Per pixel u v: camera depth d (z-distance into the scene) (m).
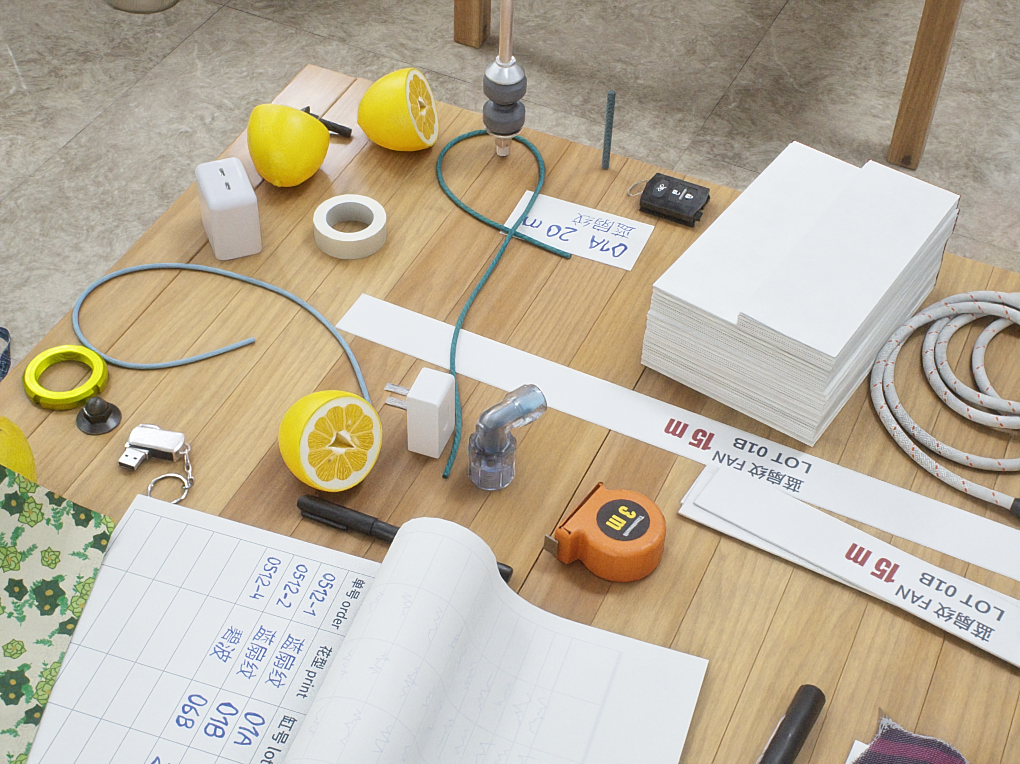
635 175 1.275
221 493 1.035
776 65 2.539
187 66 2.492
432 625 0.893
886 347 1.125
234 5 2.613
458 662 0.909
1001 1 2.683
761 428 1.088
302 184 1.256
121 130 2.375
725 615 0.979
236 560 0.988
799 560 1.004
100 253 2.185
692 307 1.066
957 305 1.155
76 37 2.537
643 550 0.975
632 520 0.989
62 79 2.458
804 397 1.051
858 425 1.092
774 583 0.997
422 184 1.260
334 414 1.012
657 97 2.471
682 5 2.651
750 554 1.012
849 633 0.972
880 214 1.114
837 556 1.005
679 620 0.975
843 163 1.173
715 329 1.066
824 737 0.921
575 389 1.108
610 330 1.150
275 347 1.129
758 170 2.352
